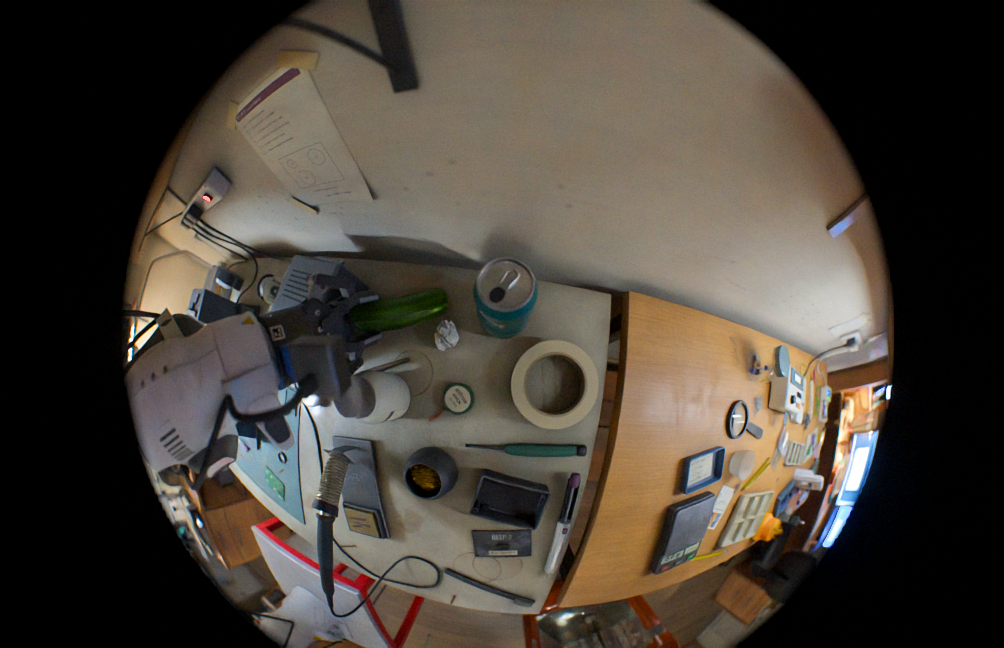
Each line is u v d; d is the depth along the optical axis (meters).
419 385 0.309
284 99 0.061
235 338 0.095
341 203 0.236
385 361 0.316
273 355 0.134
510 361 0.317
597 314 0.332
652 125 0.101
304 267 0.251
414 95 0.105
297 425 0.285
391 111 0.117
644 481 0.259
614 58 0.061
